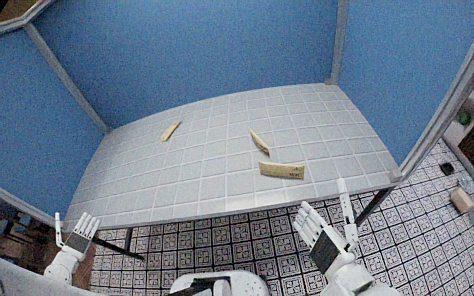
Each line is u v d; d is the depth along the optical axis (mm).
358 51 675
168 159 747
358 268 251
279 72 943
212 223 1353
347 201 297
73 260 327
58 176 600
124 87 796
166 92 912
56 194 579
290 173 614
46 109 501
